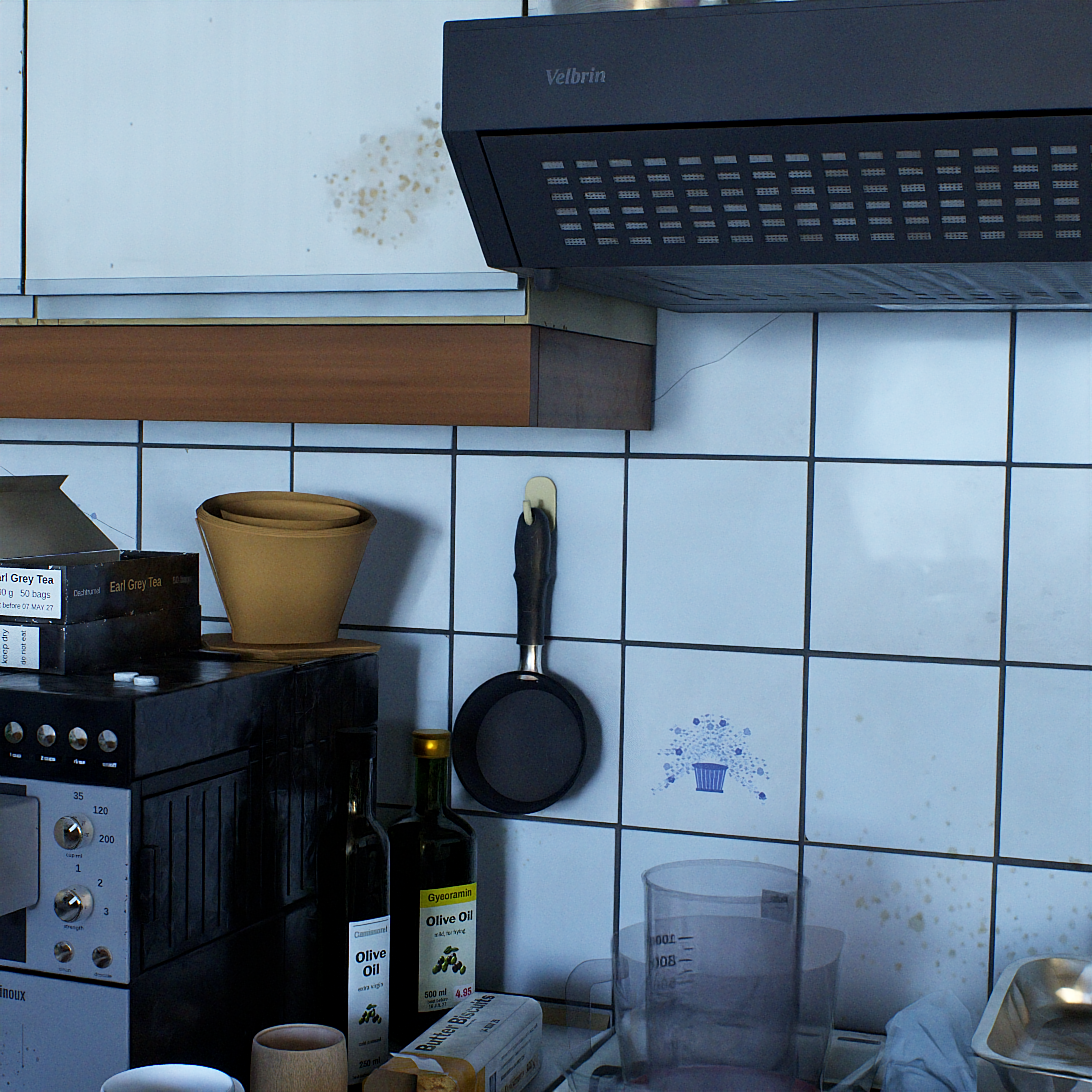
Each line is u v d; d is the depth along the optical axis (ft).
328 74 4.359
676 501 5.215
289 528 4.875
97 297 4.651
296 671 4.770
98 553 4.991
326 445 5.567
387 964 4.767
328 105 4.362
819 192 3.515
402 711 5.521
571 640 5.340
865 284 4.331
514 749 5.333
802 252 3.636
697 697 5.219
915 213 3.496
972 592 4.955
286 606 4.976
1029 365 4.880
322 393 4.484
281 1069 4.333
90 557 4.957
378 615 5.534
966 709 4.973
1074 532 4.860
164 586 4.848
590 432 5.290
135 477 5.790
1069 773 4.890
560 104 3.552
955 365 4.944
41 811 4.174
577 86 3.539
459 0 4.242
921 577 4.998
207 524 4.927
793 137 3.434
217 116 4.460
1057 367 4.857
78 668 4.499
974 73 3.294
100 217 4.580
